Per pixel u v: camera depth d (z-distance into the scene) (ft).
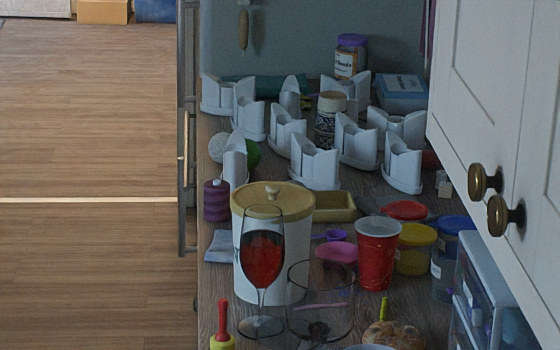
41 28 22.187
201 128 8.525
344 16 9.658
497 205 3.196
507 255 3.405
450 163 4.159
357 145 7.814
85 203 14.495
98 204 14.480
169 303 12.141
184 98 10.046
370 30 9.724
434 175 7.809
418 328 5.853
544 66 3.038
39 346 11.244
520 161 3.262
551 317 2.993
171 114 17.766
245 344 5.649
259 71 9.777
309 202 5.963
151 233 13.737
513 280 3.341
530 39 3.177
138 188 15.002
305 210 5.873
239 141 7.537
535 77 3.118
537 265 3.104
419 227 6.460
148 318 11.829
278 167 7.850
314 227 6.956
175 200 14.664
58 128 17.013
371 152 7.772
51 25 22.418
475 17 3.834
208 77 8.741
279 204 5.931
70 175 15.337
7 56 20.366
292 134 7.584
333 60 9.797
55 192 14.789
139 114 17.716
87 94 18.537
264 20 9.612
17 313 11.835
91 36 21.774
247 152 7.467
